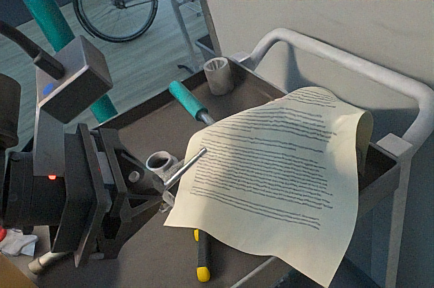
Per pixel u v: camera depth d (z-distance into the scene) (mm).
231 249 385
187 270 380
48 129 243
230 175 431
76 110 232
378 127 579
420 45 433
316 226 348
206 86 631
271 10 667
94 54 238
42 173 268
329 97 350
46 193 268
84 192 264
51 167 267
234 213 411
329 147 333
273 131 383
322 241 339
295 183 375
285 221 373
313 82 672
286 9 625
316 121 338
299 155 362
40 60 212
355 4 486
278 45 710
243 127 418
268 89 556
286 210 379
